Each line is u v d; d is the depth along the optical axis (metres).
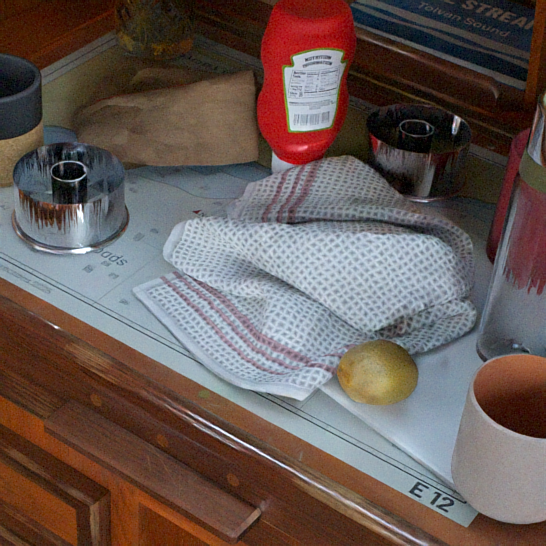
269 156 1.125
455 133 1.107
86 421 0.892
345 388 0.867
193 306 0.954
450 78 1.207
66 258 1.001
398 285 0.922
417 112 1.116
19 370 0.934
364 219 1.001
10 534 1.088
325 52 1.003
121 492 0.975
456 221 1.065
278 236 0.942
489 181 1.112
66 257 1.002
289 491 0.812
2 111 1.012
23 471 1.010
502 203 0.979
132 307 0.960
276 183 1.047
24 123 1.030
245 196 1.043
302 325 0.918
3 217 1.037
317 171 1.054
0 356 0.940
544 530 0.815
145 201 1.064
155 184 1.084
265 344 0.917
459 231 0.994
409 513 0.820
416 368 0.868
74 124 1.128
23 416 1.005
